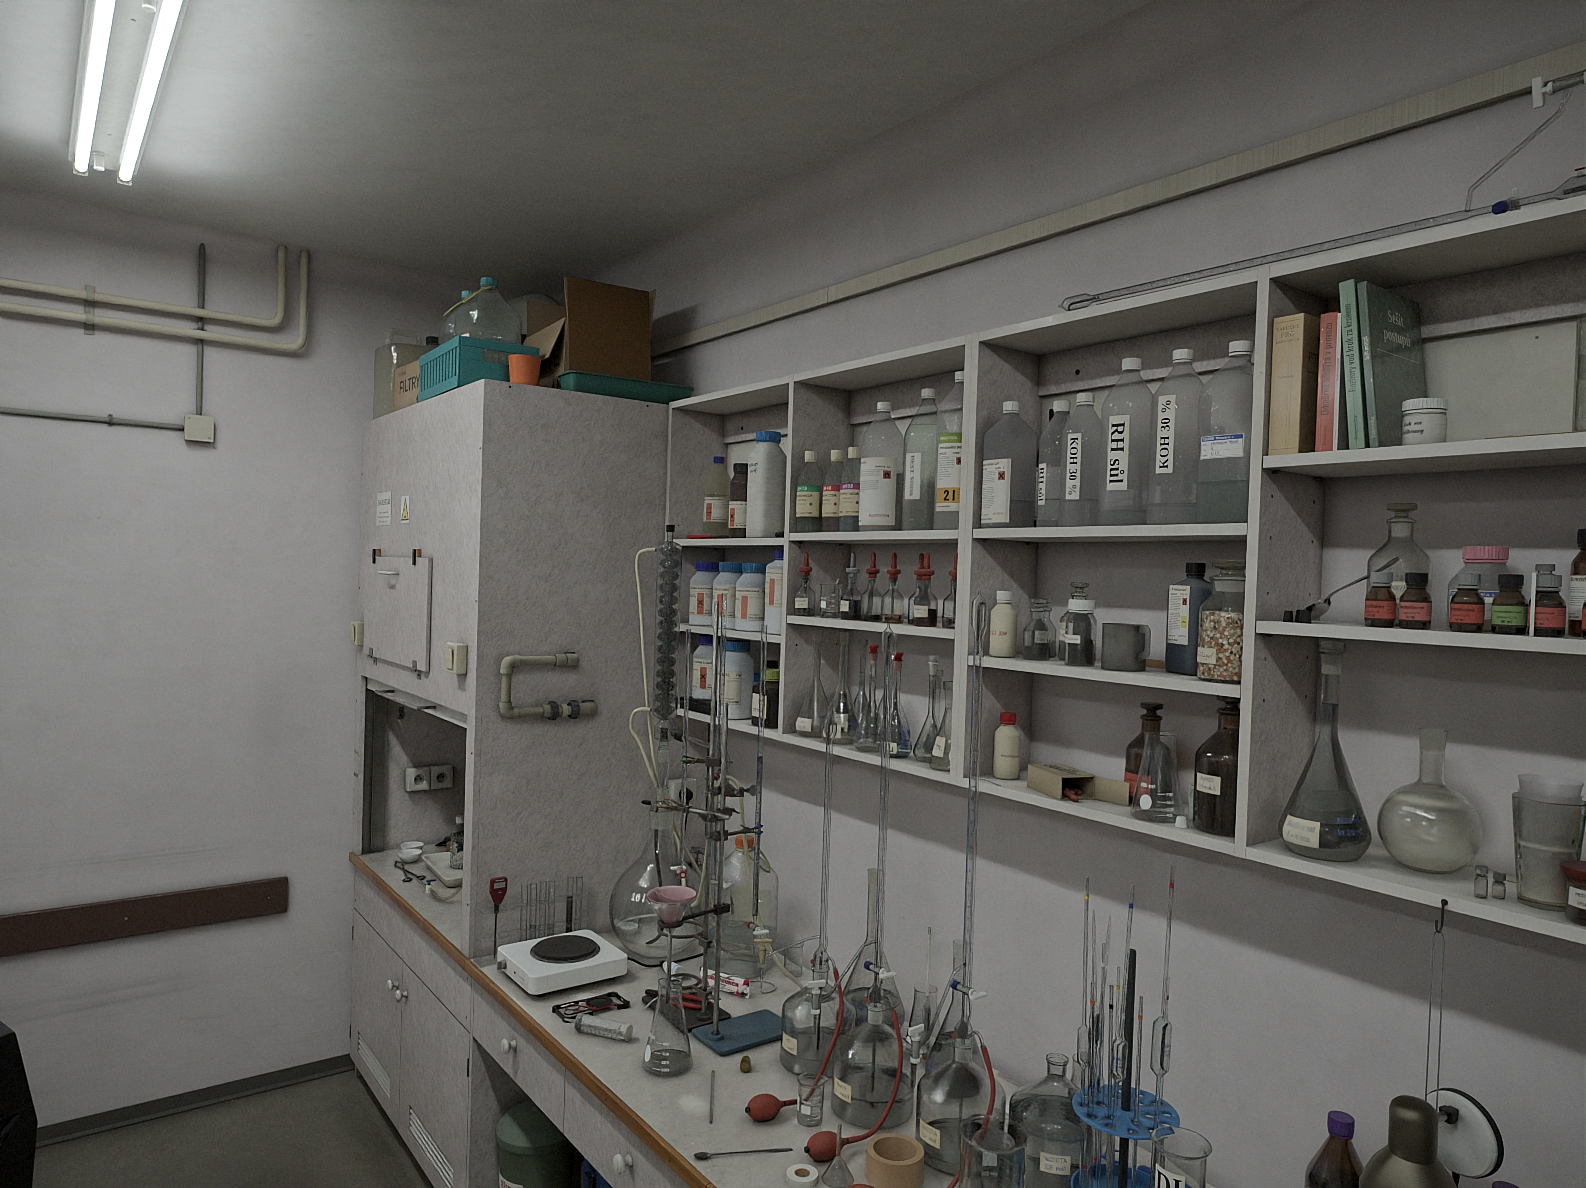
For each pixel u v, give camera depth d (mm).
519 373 2872
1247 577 1577
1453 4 1541
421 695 3055
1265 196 1771
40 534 3141
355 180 2857
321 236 3364
